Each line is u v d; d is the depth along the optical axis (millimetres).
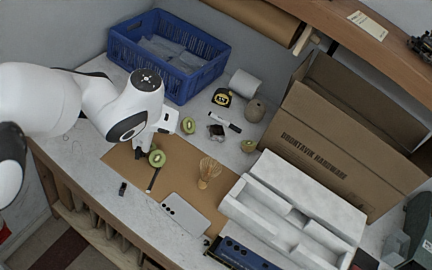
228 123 1155
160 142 1035
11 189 305
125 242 1337
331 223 933
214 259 802
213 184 992
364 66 1033
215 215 924
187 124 1069
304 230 936
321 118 916
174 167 990
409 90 706
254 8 884
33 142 903
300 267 886
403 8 831
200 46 1366
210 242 865
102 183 881
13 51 812
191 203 927
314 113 920
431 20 794
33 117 376
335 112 873
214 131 1093
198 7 1249
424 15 800
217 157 1064
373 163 903
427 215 964
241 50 1272
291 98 934
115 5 1133
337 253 915
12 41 784
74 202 1404
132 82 648
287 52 1170
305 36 851
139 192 900
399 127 1042
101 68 1177
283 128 1021
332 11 718
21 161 322
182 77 1059
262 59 1246
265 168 999
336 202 993
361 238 1013
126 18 1253
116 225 885
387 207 964
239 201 957
